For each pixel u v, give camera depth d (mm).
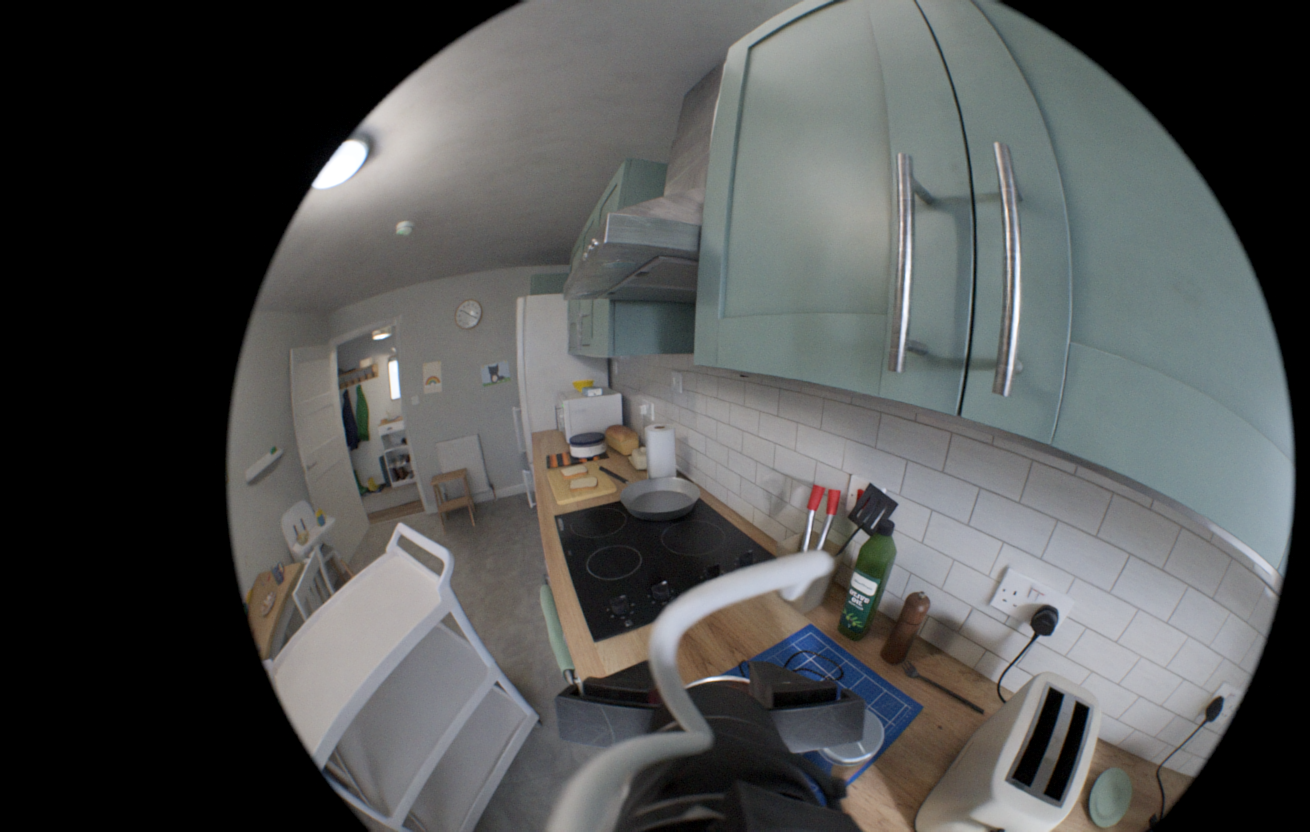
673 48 272
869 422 635
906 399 238
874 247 229
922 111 128
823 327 286
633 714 113
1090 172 63
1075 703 222
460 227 971
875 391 259
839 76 160
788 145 253
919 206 178
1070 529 350
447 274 1626
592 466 1359
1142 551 241
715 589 58
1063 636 352
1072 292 121
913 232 160
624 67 312
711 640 598
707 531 971
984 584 484
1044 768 155
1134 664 218
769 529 975
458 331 1997
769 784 53
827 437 731
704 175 511
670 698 58
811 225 271
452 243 1119
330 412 1056
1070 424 142
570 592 666
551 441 1722
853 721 127
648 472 1256
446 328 1898
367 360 1870
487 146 438
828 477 752
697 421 1206
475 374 2265
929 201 167
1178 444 77
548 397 1907
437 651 673
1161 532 213
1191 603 140
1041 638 388
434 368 1945
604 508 1045
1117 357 105
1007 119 82
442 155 326
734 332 395
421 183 395
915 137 148
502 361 2409
